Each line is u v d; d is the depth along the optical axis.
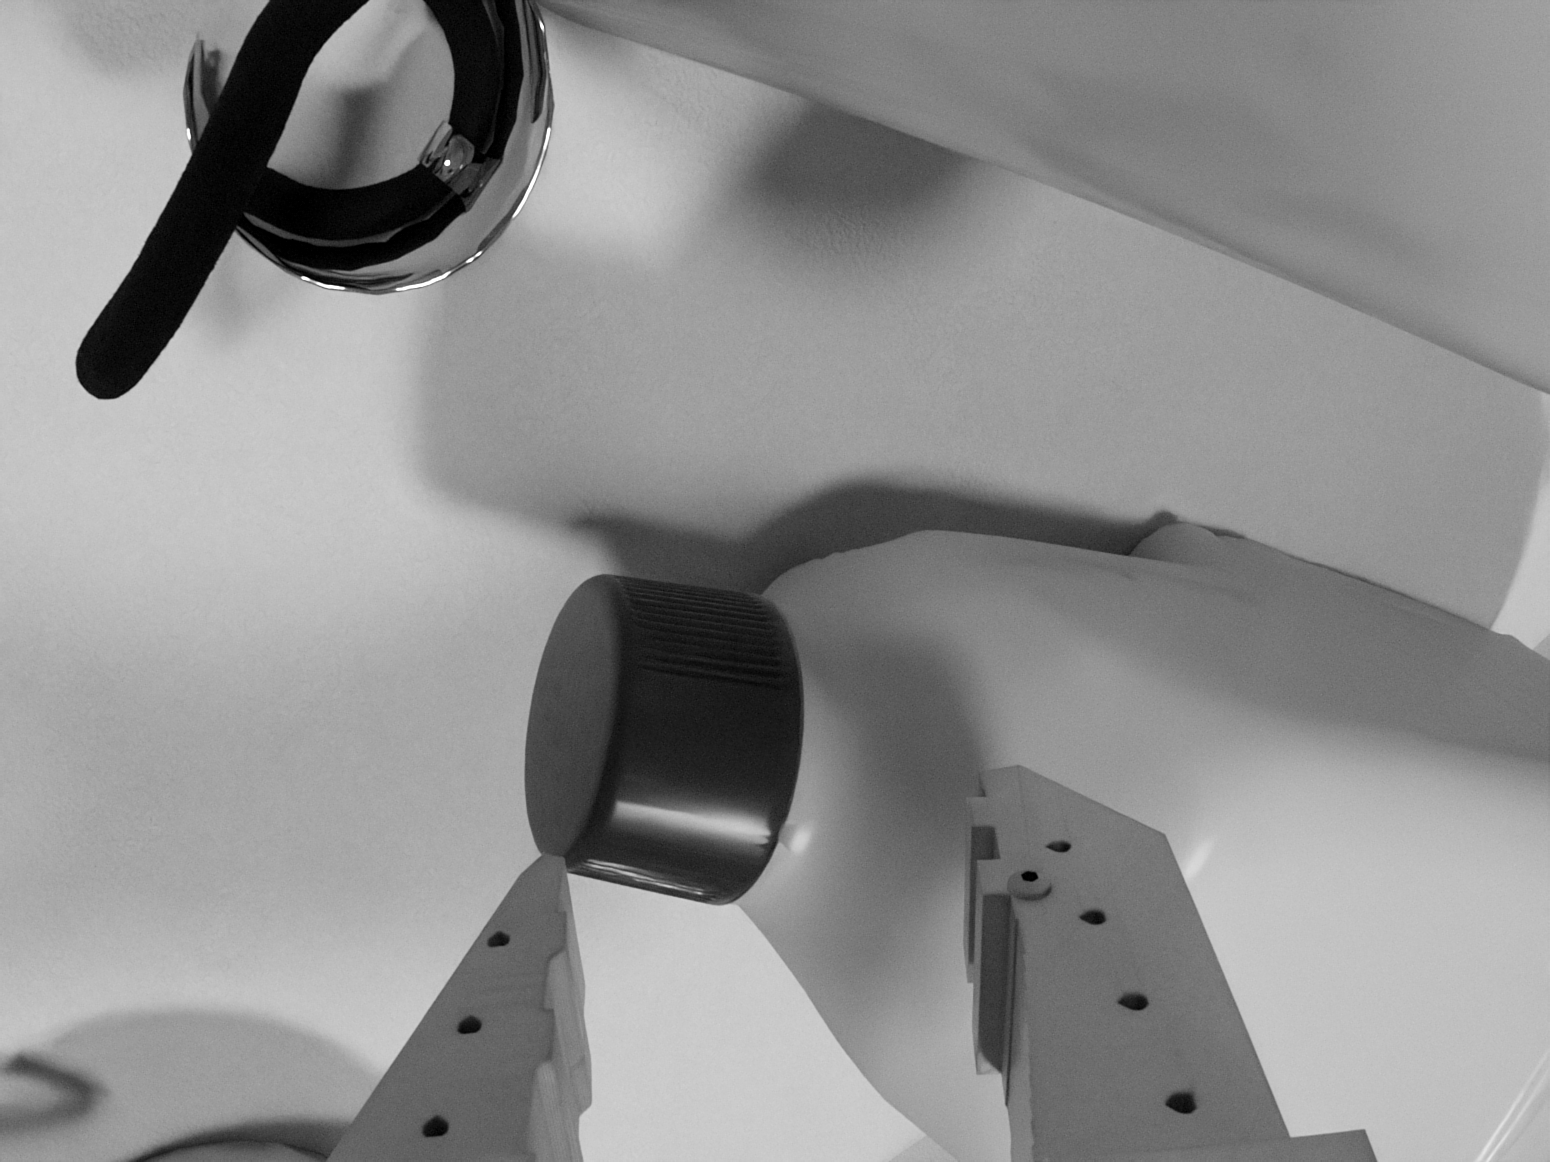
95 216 0.155
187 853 0.198
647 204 0.189
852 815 0.154
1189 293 0.242
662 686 0.147
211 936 0.206
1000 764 0.147
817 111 0.194
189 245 0.096
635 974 0.251
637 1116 0.269
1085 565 0.178
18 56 0.143
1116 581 0.175
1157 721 0.142
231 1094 0.220
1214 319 0.247
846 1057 0.291
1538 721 0.194
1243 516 0.274
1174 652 0.153
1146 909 0.093
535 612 0.208
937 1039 0.151
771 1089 0.284
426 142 0.171
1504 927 0.159
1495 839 0.154
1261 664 0.159
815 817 0.154
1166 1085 0.075
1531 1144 0.192
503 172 0.153
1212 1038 0.079
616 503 0.207
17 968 0.192
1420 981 0.155
